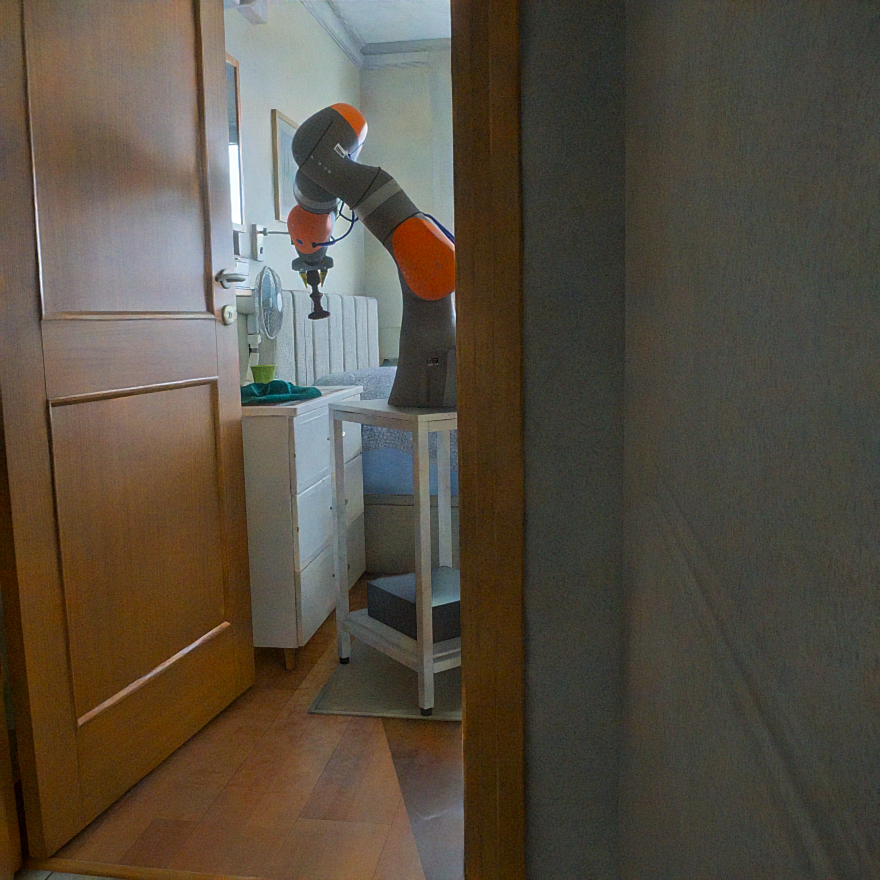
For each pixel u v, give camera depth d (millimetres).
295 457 2404
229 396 2240
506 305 1184
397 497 3319
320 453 2644
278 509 2428
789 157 296
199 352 2096
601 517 1223
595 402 1203
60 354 1620
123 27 1787
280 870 1580
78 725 1681
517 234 1169
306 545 2502
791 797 291
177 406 2022
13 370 1503
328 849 1643
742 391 381
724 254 424
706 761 473
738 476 390
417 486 2111
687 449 558
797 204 287
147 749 1910
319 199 2375
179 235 2014
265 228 3383
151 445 1924
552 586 1247
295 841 1671
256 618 2484
